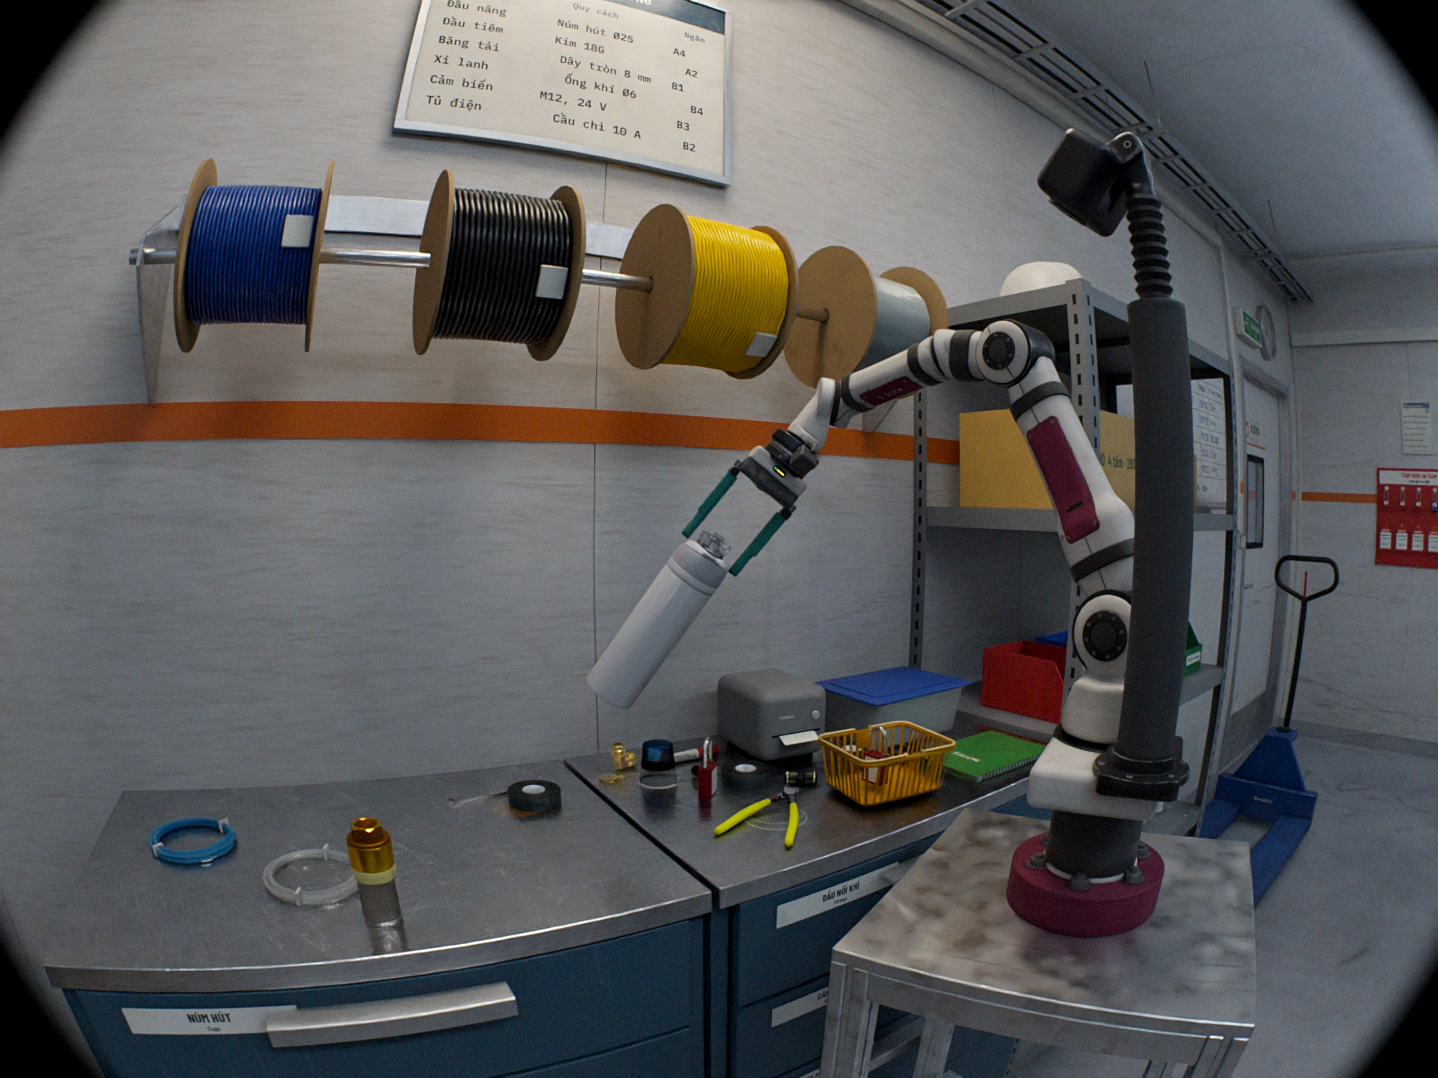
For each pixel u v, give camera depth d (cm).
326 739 97.8
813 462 86.2
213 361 85.8
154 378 78.9
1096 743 60.6
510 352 110.9
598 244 116.5
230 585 89.4
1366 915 155.5
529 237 83.2
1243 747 332.5
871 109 149.0
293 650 95.0
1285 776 240.0
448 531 107.5
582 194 115.0
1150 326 49.7
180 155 77.7
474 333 88.7
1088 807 54.3
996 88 175.2
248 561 90.9
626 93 115.8
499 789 102.9
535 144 107.7
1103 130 210.0
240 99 81.5
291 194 69.5
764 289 100.6
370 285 98.0
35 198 63.9
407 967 57.8
